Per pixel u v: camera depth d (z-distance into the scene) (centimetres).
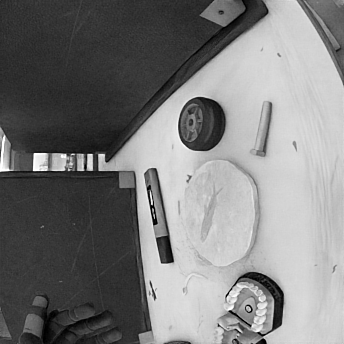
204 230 23.4
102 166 76.2
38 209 33.7
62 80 25.0
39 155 428.3
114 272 39.0
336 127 11.6
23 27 13.3
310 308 12.2
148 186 35.4
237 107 20.1
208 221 22.8
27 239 31.5
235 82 20.1
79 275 35.3
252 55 17.7
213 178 22.2
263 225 17.6
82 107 34.1
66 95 29.1
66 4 12.7
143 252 41.9
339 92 10.9
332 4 55.5
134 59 23.8
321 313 11.2
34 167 418.4
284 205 15.7
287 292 14.5
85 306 14.7
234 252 19.3
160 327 36.2
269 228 17.0
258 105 17.8
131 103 35.7
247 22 16.5
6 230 29.5
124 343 36.0
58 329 13.6
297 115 14.4
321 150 12.8
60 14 13.7
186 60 25.1
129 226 42.5
